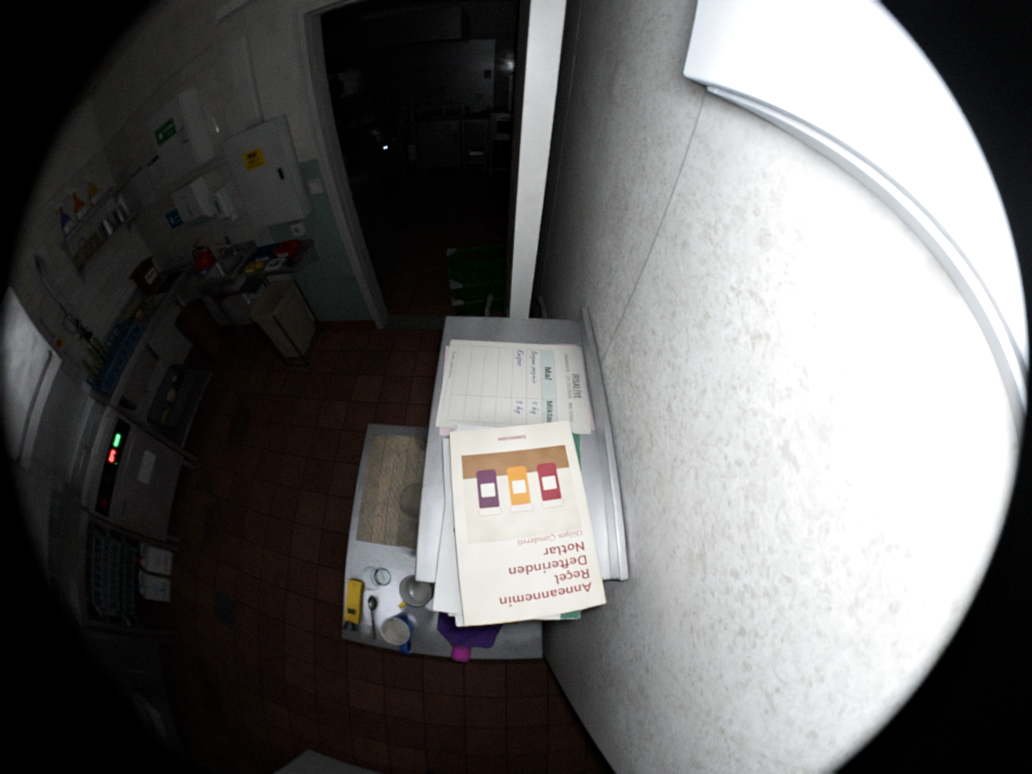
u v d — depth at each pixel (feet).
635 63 0.730
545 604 0.748
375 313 6.578
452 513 0.968
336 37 5.998
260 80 2.126
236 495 4.363
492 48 9.158
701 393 0.634
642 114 0.787
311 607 3.494
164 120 1.506
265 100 2.439
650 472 0.858
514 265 1.902
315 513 4.502
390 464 2.872
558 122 2.263
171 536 3.160
